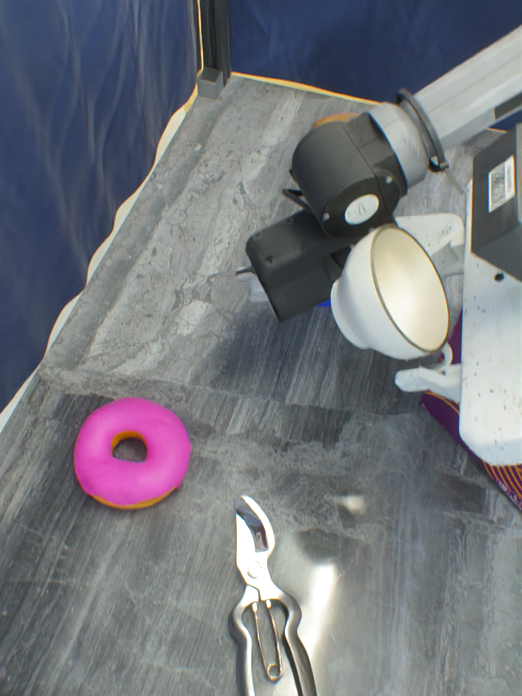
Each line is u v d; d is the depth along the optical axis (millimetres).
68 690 512
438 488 605
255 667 523
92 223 718
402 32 807
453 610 548
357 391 657
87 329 692
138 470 567
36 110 557
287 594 537
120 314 703
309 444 626
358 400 652
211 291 721
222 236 764
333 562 568
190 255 748
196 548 572
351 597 552
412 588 557
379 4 788
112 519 584
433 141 407
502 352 372
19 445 621
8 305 583
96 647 529
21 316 609
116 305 709
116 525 582
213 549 572
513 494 581
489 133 867
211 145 846
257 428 634
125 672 519
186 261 743
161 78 805
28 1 510
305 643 533
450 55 820
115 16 634
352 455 621
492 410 358
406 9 783
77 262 689
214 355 677
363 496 599
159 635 534
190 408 644
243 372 667
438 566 567
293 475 609
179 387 657
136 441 625
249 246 478
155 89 794
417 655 529
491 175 334
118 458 615
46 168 584
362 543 577
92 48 623
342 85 892
